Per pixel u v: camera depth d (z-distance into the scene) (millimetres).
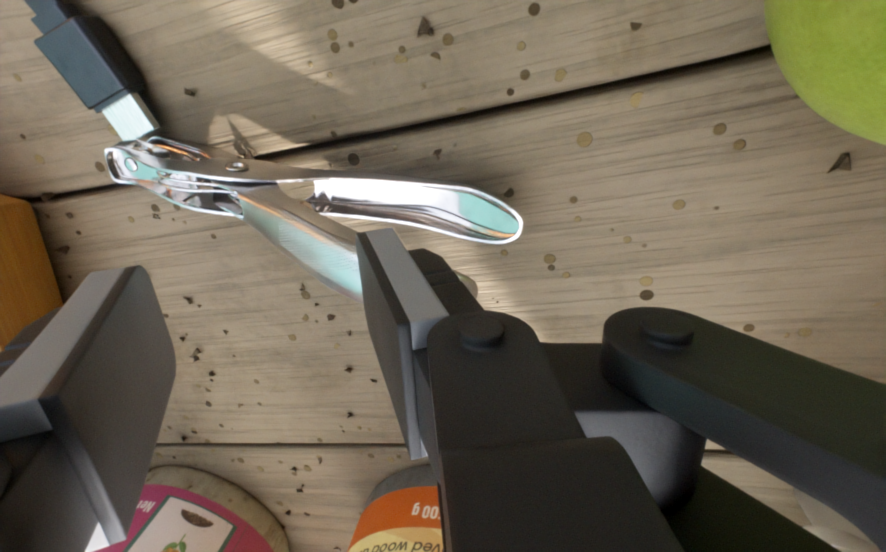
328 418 231
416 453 69
